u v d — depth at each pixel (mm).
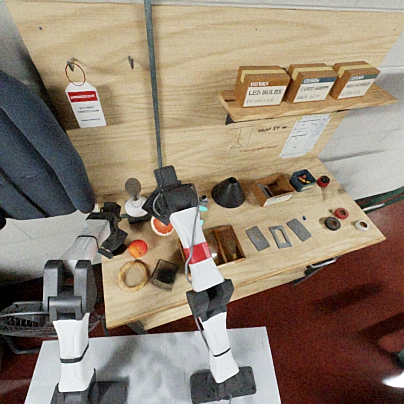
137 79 721
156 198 640
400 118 1398
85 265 497
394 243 2183
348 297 1828
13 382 1331
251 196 1179
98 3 556
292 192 1130
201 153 1076
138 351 726
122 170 1007
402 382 1524
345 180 1881
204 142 1026
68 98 651
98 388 649
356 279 1926
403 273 2004
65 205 923
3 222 876
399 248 2155
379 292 1879
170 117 868
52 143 650
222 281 487
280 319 1680
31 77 647
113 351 719
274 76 730
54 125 635
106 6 561
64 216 1161
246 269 944
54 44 589
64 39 587
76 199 856
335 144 1405
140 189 1134
